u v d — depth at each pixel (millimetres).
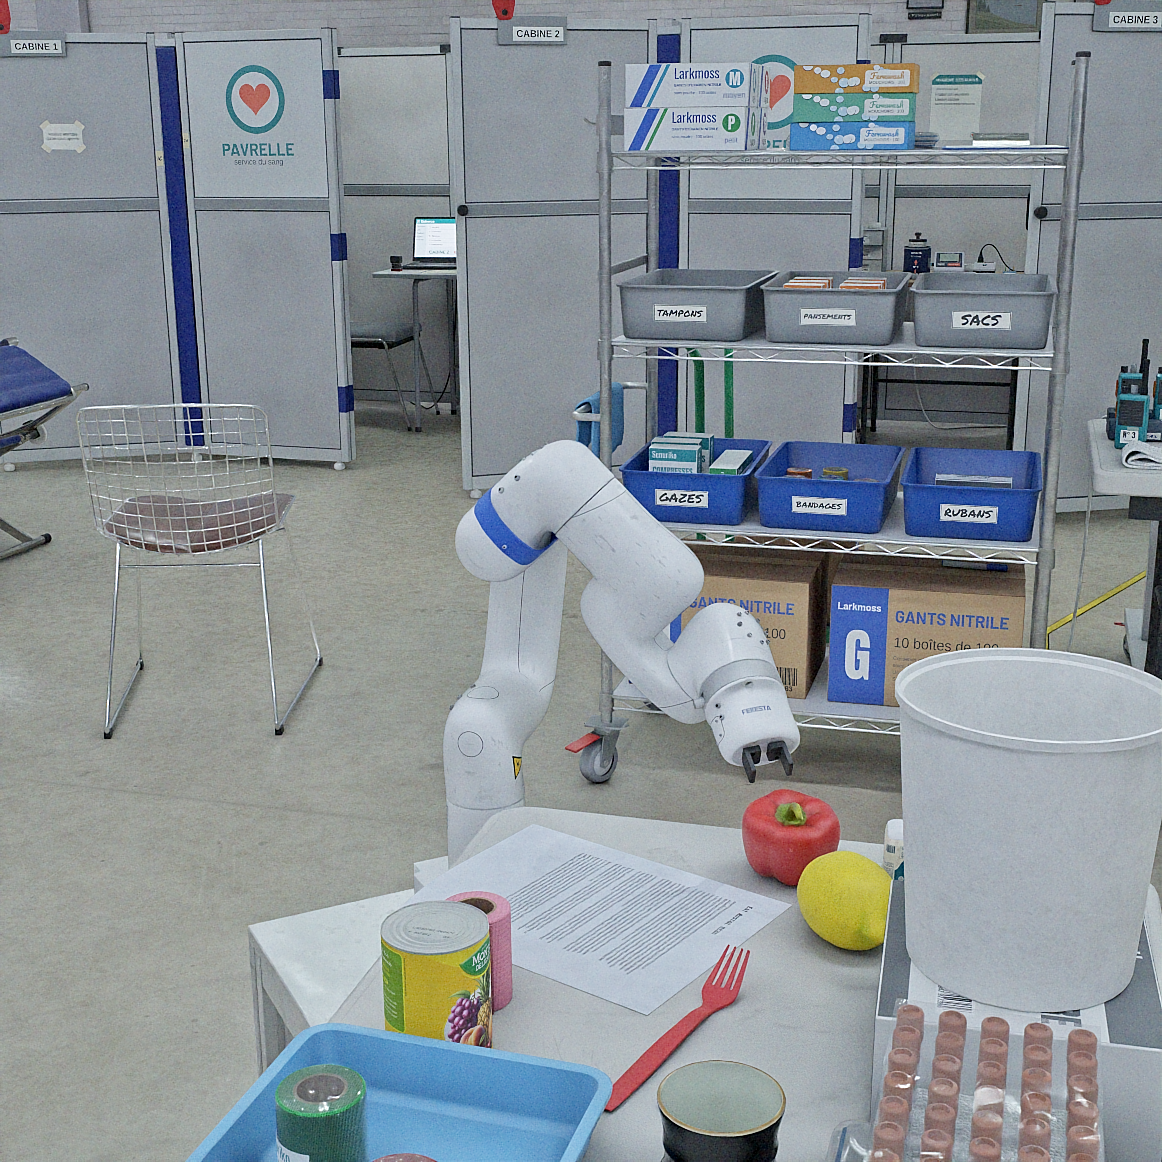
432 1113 1062
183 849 3178
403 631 4549
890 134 3017
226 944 2805
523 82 5831
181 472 6701
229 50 6389
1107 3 5254
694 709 1507
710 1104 1004
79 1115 2321
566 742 3716
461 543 1519
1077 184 2920
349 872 3074
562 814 1533
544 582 1647
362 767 3580
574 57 5863
